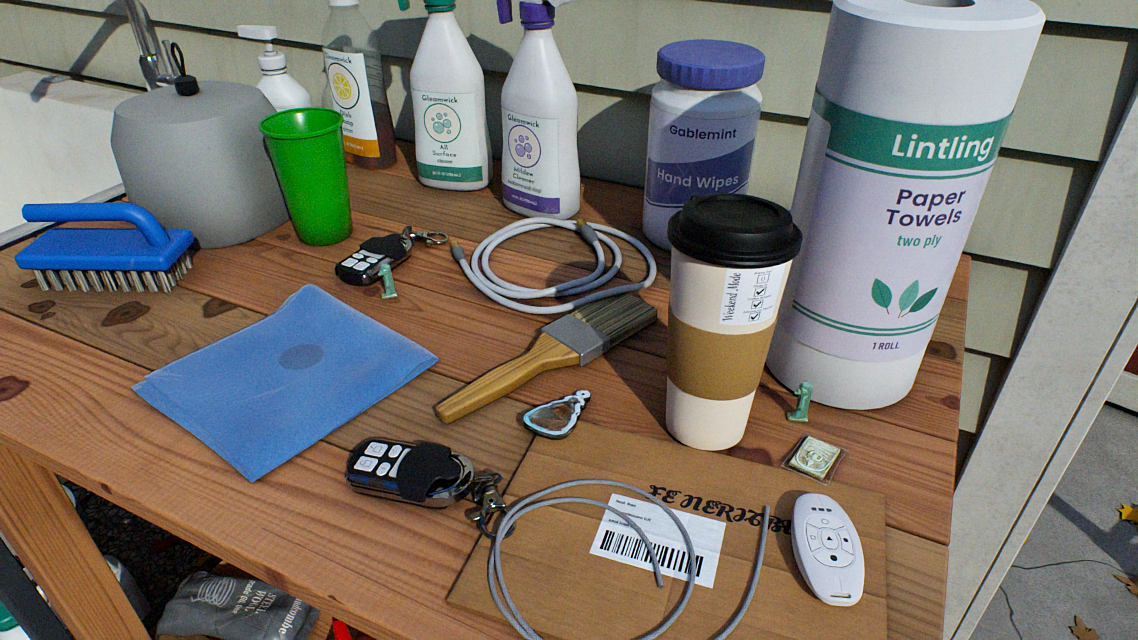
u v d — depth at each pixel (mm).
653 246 759
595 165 902
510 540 446
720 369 466
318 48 1015
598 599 412
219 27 1063
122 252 667
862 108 433
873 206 455
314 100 1059
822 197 478
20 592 932
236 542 450
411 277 708
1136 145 637
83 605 880
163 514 469
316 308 637
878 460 507
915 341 515
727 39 757
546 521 458
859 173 450
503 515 462
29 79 1239
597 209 830
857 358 517
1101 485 1622
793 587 419
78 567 860
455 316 653
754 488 480
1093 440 1739
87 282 686
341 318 625
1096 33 622
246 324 642
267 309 662
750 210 453
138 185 731
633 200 850
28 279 705
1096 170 671
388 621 406
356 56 841
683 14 766
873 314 495
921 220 452
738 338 452
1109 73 630
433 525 460
